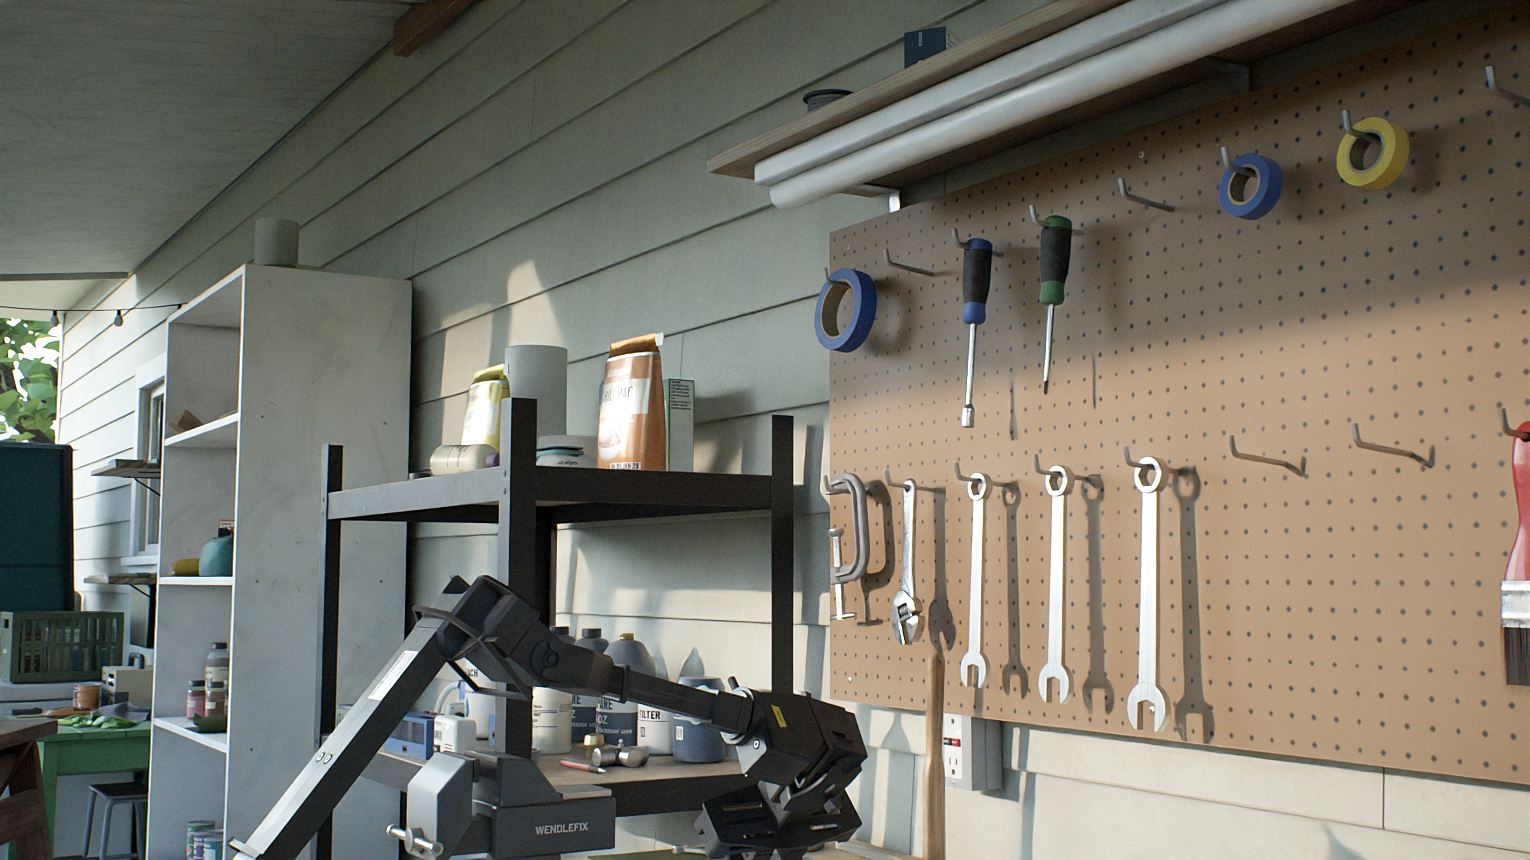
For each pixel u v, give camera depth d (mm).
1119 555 1739
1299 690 1524
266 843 1032
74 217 6002
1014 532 1890
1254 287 1595
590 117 3147
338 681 3737
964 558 1969
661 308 2829
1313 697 1510
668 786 2219
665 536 2788
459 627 1096
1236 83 1694
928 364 2051
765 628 2488
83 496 8380
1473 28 1401
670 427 2563
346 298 3815
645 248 2888
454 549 3677
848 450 2198
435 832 1753
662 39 2876
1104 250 1782
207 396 4482
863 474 2165
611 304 3013
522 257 3402
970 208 1992
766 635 2483
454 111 3795
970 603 1881
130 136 4886
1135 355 1733
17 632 6098
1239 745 1584
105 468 5866
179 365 4450
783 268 2480
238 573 3637
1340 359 1502
